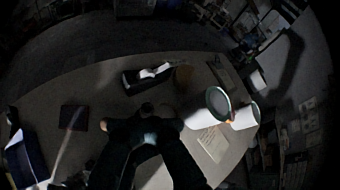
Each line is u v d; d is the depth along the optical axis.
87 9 1.849
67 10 1.380
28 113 0.124
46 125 0.157
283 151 0.637
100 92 0.264
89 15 1.755
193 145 0.282
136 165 0.087
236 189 0.245
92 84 0.265
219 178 0.252
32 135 0.101
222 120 0.204
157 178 0.215
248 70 1.373
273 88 0.971
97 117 0.235
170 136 0.071
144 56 0.368
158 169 0.227
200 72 0.426
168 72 0.299
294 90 0.568
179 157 0.054
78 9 1.618
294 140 0.517
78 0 1.304
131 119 0.087
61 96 0.212
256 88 0.785
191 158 0.054
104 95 0.265
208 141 0.300
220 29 3.729
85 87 0.253
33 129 0.122
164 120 0.090
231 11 3.954
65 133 0.181
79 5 1.504
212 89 0.234
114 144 0.059
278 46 0.655
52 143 0.149
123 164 0.053
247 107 0.291
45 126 0.154
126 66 0.326
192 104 0.259
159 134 0.072
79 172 0.081
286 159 0.546
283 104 0.810
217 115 0.206
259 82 0.722
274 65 0.851
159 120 0.089
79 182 0.058
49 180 0.085
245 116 0.290
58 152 0.148
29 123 0.117
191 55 0.461
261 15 3.909
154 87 0.324
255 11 3.420
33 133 0.109
